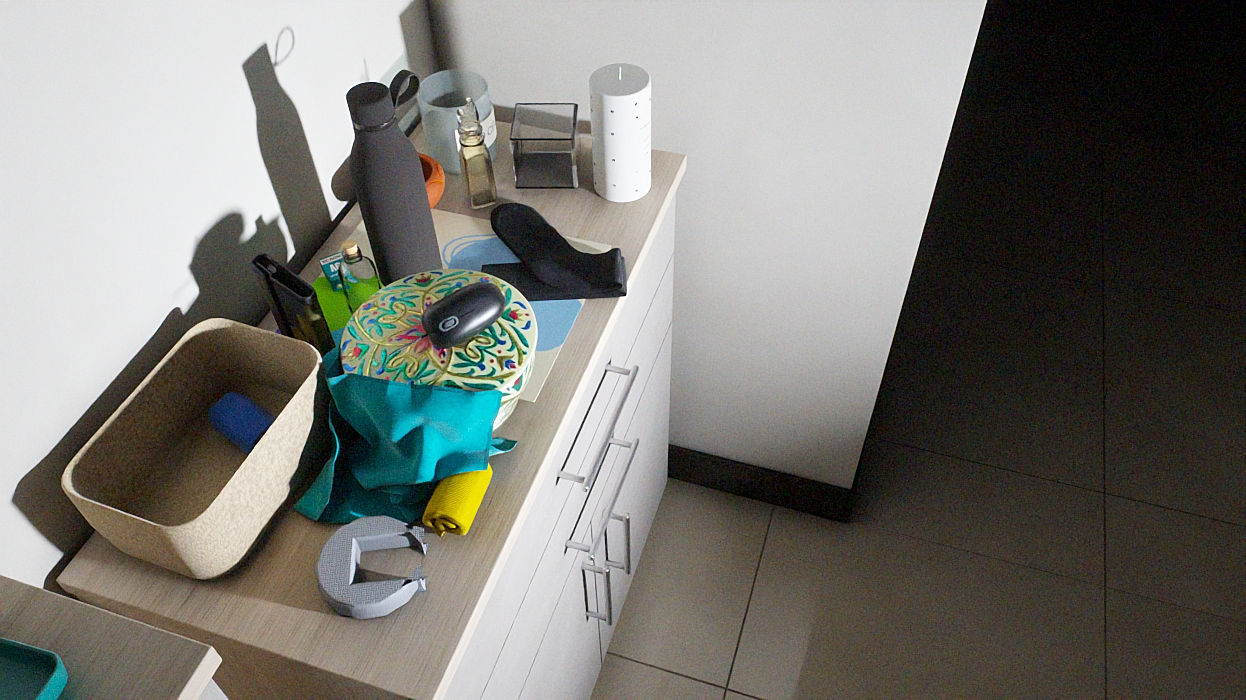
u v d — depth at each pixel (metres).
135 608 0.846
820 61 1.178
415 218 1.023
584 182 1.231
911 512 1.844
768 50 1.189
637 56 1.255
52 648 0.659
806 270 1.424
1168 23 3.022
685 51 1.227
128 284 0.885
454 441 0.891
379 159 0.964
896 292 1.399
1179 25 3.013
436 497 0.863
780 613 1.710
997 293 2.237
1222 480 1.878
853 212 1.322
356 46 1.158
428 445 0.878
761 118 1.262
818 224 1.356
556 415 0.977
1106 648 1.655
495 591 0.919
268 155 1.042
